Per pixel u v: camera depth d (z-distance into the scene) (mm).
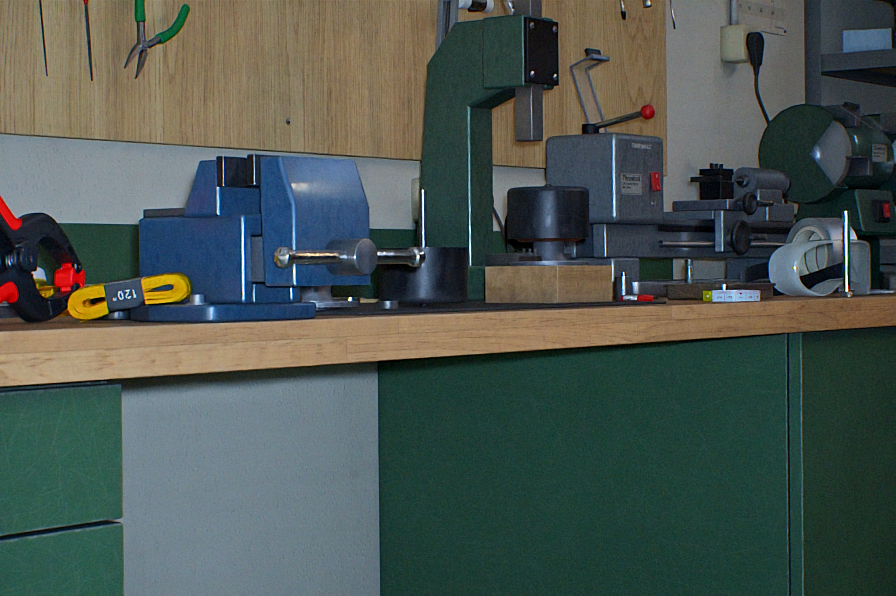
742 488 2355
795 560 2315
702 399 2388
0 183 2185
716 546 2379
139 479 2356
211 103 2427
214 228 1518
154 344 1421
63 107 2232
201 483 2442
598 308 1905
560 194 2052
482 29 2384
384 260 1498
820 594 2345
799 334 2307
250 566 2514
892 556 2512
